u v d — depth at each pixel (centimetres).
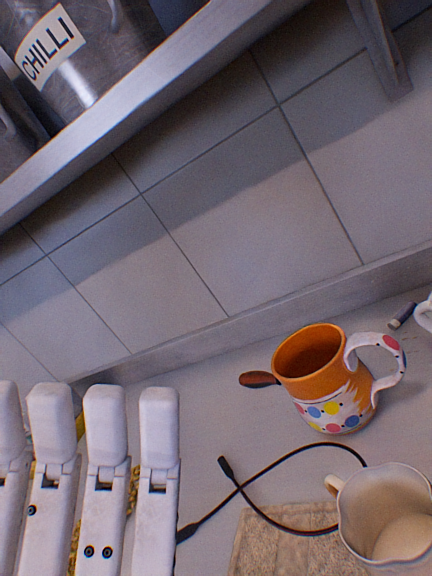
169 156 60.0
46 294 82.4
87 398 14.2
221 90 53.3
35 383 100.5
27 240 75.9
